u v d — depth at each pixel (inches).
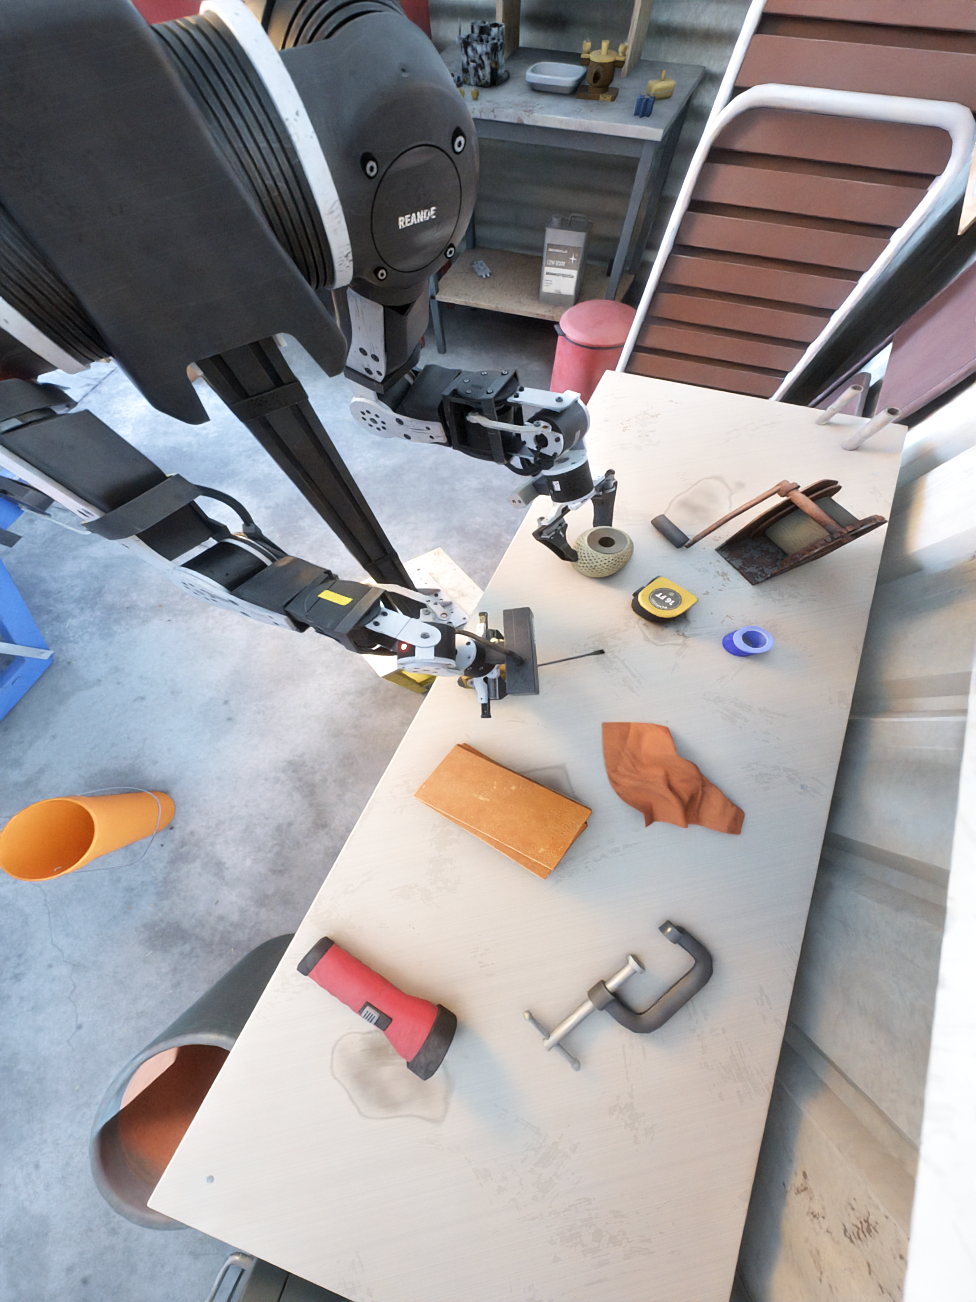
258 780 47.77
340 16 6.53
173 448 64.81
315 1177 14.51
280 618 12.46
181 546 12.24
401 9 6.97
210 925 42.96
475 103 41.08
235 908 43.45
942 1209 3.98
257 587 12.06
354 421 66.16
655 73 42.64
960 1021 4.46
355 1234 14.02
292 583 12.52
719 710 19.83
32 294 7.07
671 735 18.74
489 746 19.41
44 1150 37.25
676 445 25.34
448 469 62.62
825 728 19.47
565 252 53.43
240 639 53.74
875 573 22.18
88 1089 38.64
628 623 21.41
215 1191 14.43
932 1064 4.51
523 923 16.99
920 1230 4.05
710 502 23.88
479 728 19.70
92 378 70.34
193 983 41.30
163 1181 14.53
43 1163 36.96
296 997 16.26
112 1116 27.73
